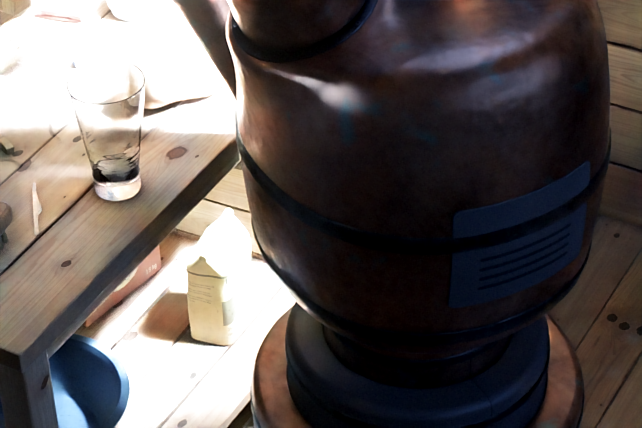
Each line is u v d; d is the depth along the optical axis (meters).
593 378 2.759
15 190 2.119
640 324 2.844
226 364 2.535
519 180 1.718
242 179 2.632
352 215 1.759
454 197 1.712
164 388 2.510
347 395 1.995
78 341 2.484
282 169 1.810
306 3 1.701
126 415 2.475
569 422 2.029
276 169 1.821
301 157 1.772
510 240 1.752
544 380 2.050
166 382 2.519
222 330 2.547
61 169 2.142
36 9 2.417
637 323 2.847
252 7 1.717
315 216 1.791
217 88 2.221
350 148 1.718
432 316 1.811
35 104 2.258
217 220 2.556
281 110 1.771
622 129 2.944
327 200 1.770
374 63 1.693
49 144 2.186
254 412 2.128
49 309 1.941
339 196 1.756
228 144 2.150
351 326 1.863
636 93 2.887
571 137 1.728
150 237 2.053
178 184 2.095
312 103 1.730
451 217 1.725
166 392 2.503
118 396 2.395
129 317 2.637
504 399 1.972
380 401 1.980
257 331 2.583
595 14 1.747
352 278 1.811
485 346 1.975
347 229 1.769
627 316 2.862
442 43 1.688
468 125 1.674
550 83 1.687
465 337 1.836
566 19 1.712
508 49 1.679
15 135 2.209
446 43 1.688
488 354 1.991
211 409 2.466
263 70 1.758
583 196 1.781
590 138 1.754
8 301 1.959
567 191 1.757
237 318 2.557
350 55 1.713
